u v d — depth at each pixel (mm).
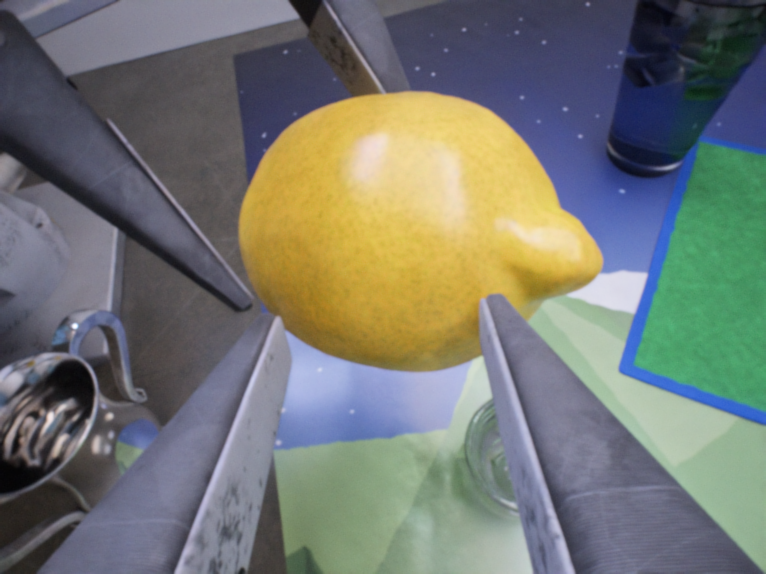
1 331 380
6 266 363
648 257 367
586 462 59
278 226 112
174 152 494
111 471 252
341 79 169
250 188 128
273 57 559
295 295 115
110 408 250
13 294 371
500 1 563
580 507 54
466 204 98
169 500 61
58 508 322
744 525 272
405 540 288
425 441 314
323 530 296
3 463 237
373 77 156
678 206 384
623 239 377
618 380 321
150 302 400
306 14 161
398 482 305
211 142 496
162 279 411
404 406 329
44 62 118
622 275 361
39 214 415
